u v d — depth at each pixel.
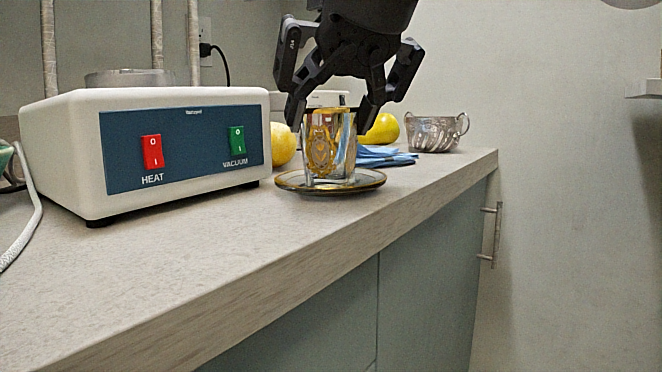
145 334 0.148
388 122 0.767
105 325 0.141
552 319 0.696
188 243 0.239
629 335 0.604
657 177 0.548
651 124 0.542
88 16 0.604
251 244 0.237
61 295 0.164
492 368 0.792
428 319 0.518
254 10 0.932
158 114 0.289
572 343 0.675
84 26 0.601
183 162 0.313
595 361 0.649
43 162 0.311
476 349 0.811
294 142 0.507
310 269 0.241
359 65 0.324
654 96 0.412
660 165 0.542
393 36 0.313
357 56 0.317
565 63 0.615
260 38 0.961
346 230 0.273
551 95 0.641
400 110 0.839
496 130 0.716
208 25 0.819
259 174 0.394
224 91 0.347
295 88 0.326
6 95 0.511
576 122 0.621
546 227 0.683
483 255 0.721
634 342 0.599
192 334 0.169
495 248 0.701
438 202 0.435
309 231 0.260
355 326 0.341
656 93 0.368
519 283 0.731
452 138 0.633
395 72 0.365
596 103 0.594
